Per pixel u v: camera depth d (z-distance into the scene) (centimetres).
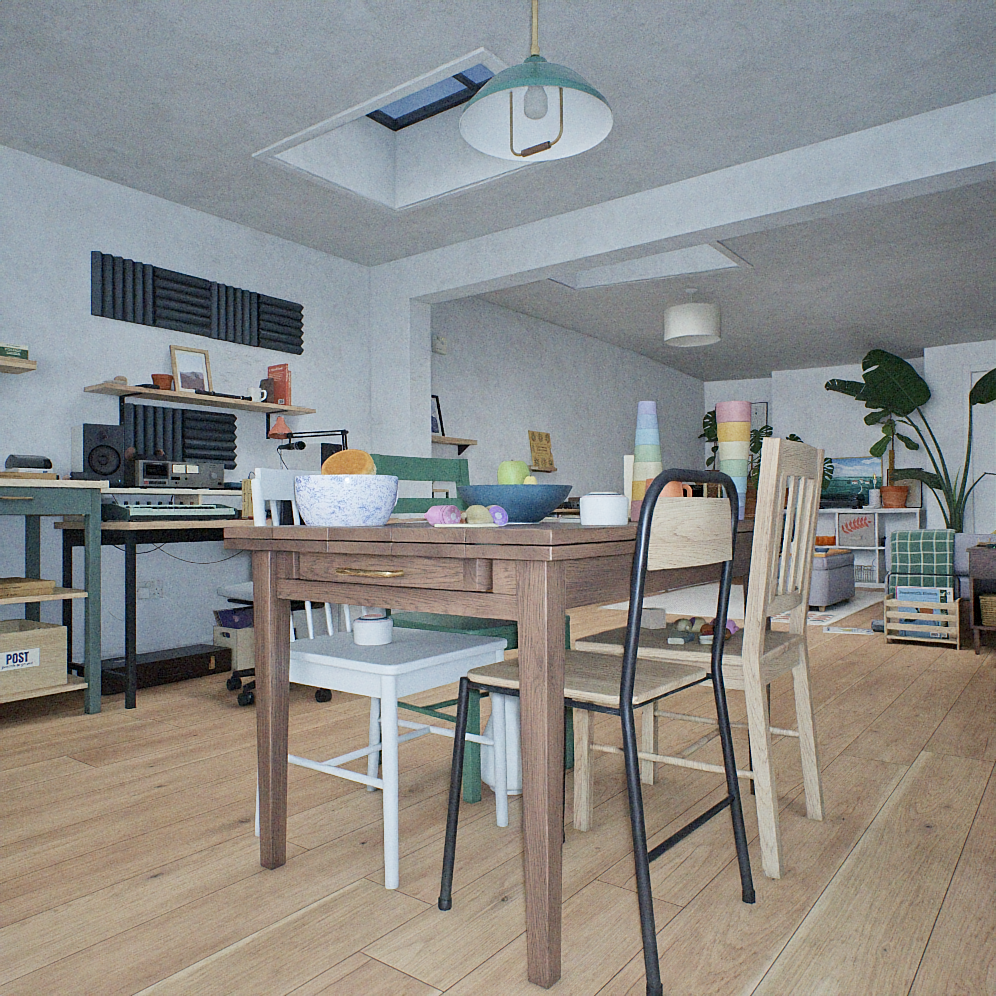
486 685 148.9
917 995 123.7
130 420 376.9
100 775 231.6
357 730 277.3
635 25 257.7
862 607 604.6
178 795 214.6
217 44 266.3
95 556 305.0
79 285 362.1
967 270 495.0
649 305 597.9
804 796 209.9
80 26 255.8
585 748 188.4
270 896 157.5
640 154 351.1
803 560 190.7
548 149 212.1
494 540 126.1
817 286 527.8
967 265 484.8
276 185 381.0
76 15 250.2
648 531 126.6
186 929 145.2
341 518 161.2
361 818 197.3
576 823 189.4
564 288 551.3
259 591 170.4
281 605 170.8
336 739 266.5
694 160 357.5
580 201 403.7
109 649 369.7
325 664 171.9
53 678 298.8
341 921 147.6
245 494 372.9
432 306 557.1
